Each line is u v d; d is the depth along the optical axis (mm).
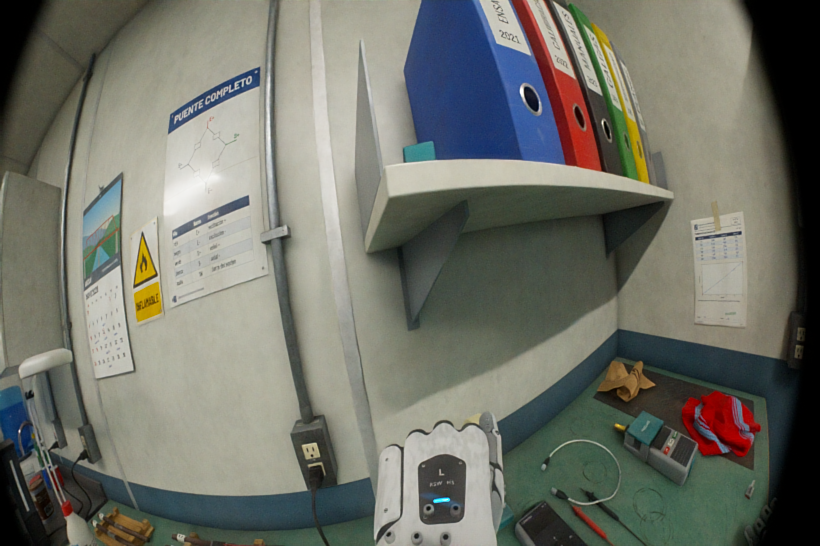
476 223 360
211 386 387
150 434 339
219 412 391
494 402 516
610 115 229
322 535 294
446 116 301
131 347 327
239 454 401
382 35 433
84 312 261
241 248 393
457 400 495
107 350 292
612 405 460
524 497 381
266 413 414
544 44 183
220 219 380
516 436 538
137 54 259
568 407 570
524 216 376
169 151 337
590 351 602
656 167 363
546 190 192
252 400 408
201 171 363
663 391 347
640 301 527
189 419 372
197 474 374
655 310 457
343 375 444
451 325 485
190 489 367
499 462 131
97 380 280
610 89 221
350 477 453
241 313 400
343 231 436
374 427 460
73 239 231
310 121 413
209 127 361
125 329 314
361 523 440
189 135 349
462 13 189
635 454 280
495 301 506
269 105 370
